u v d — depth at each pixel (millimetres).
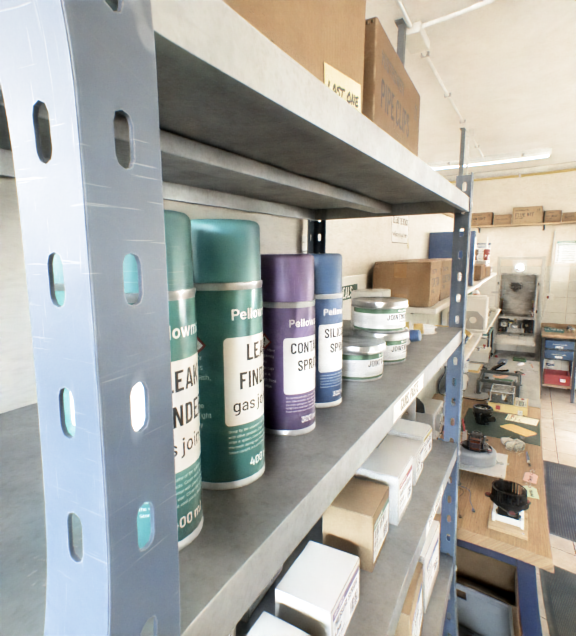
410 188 796
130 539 170
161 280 175
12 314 525
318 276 477
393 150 451
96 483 160
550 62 2607
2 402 522
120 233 157
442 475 901
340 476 377
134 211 162
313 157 526
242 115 364
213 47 200
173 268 243
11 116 156
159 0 172
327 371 492
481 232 6052
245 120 378
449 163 5078
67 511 171
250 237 316
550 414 4916
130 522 170
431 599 964
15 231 522
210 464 326
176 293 244
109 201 152
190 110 350
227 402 319
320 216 1144
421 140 4161
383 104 574
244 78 222
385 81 576
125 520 167
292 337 408
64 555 175
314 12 378
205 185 730
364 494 677
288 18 345
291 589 523
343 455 382
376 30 528
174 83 295
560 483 3492
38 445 410
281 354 410
